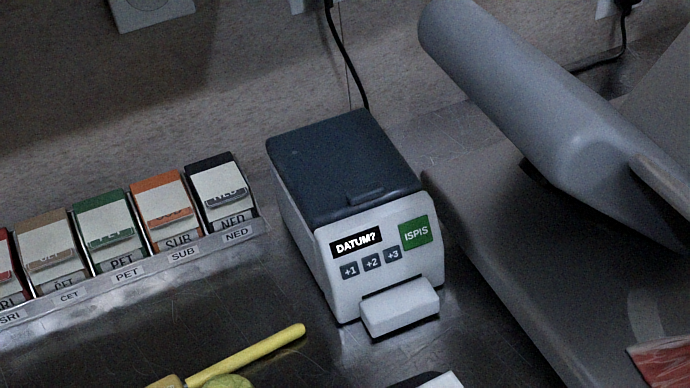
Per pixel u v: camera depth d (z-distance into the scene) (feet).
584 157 2.063
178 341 2.853
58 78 2.813
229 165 3.117
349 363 2.742
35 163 2.984
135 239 2.944
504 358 2.715
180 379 2.741
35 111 2.854
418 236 2.751
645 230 2.434
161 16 2.795
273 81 3.208
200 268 3.088
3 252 2.868
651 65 3.796
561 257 2.679
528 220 2.806
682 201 1.936
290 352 2.789
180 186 3.051
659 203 2.359
